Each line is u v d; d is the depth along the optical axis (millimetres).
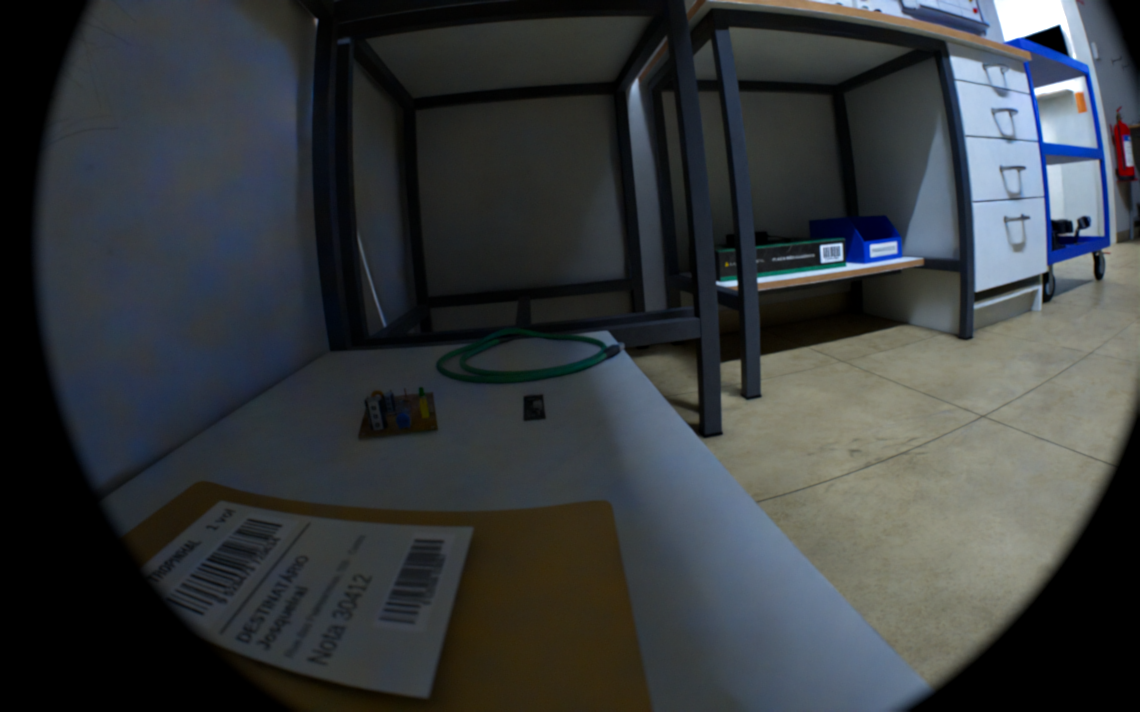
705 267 751
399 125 1353
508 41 993
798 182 1517
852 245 1226
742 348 918
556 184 1417
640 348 1406
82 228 222
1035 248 1024
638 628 146
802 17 908
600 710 93
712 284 753
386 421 366
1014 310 1077
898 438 617
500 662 109
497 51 1045
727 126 896
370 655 98
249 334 491
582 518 212
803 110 1517
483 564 163
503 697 94
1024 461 428
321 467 290
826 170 1532
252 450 303
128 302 277
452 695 91
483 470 299
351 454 317
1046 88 3221
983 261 986
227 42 442
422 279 1323
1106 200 1144
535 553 176
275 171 598
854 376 928
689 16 950
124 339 264
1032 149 1019
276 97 594
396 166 1325
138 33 272
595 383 480
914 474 505
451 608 133
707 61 1233
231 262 468
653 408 396
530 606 140
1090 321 828
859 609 303
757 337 903
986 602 240
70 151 203
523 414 402
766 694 100
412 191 1315
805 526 463
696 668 120
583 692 100
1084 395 511
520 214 1406
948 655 203
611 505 225
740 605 151
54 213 188
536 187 1410
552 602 145
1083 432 417
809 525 463
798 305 1516
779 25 902
